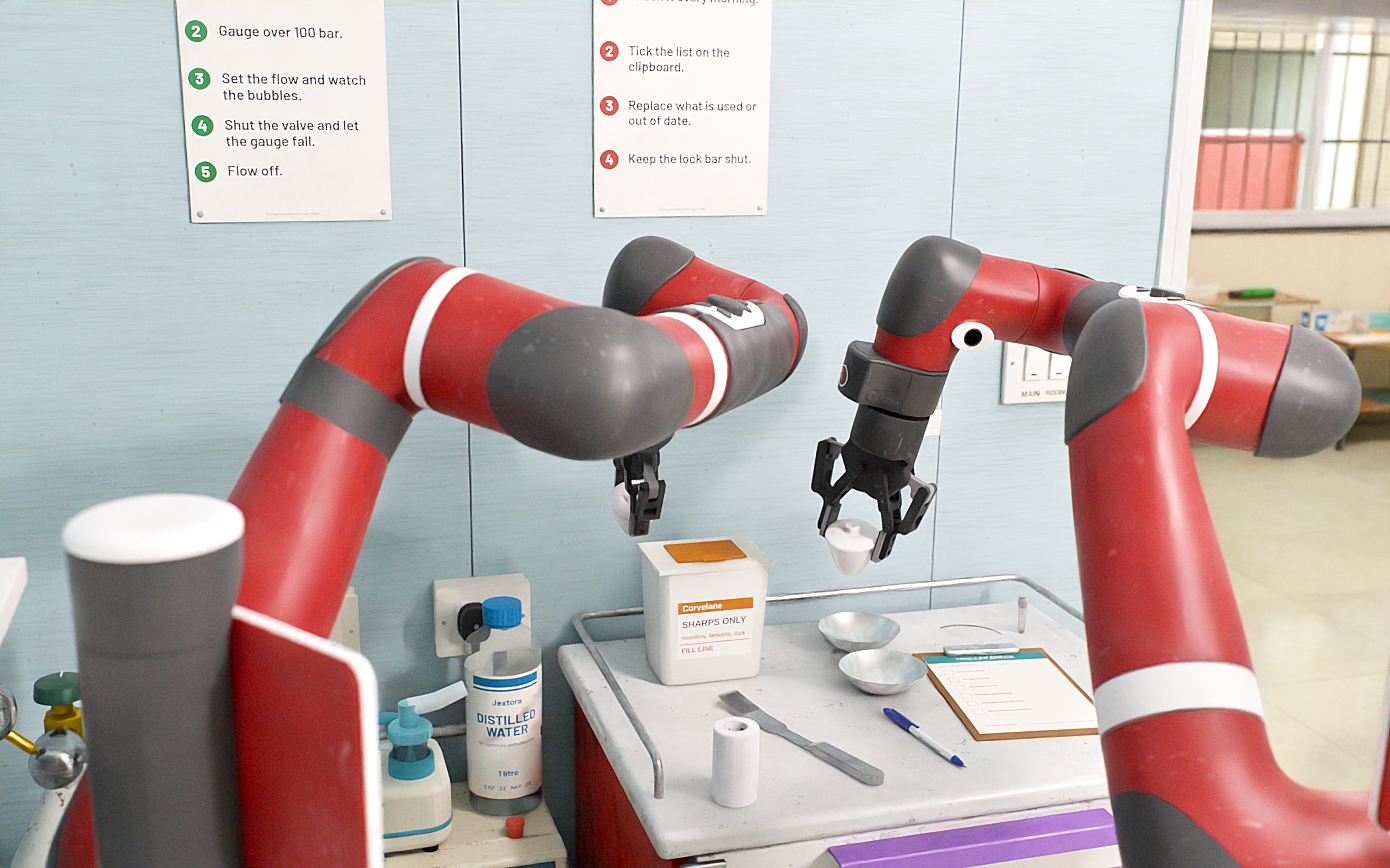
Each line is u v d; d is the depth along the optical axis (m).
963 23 1.793
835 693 1.676
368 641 1.765
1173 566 0.993
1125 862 0.950
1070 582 2.034
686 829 1.373
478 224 1.683
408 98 1.628
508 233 1.695
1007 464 1.960
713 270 1.385
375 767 0.693
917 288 1.468
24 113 1.522
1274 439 1.132
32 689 1.665
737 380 1.138
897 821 1.429
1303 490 6.075
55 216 1.554
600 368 0.967
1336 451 6.717
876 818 1.421
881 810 1.422
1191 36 1.876
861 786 1.459
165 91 1.555
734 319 1.171
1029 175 1.867
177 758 0.716
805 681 1.707
